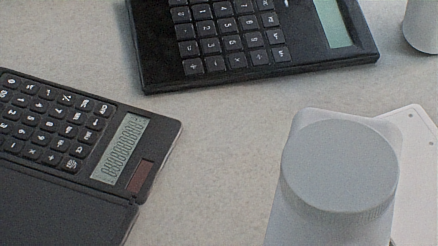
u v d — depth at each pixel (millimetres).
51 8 782
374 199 434
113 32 764
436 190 653
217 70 722
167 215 651
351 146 454
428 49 741
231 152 687
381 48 755
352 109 714
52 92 713
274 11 764
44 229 636
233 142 693
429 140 682
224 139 694
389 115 696
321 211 432
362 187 438
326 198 434
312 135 458
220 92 724
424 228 633
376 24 772
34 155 675
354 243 452
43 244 629
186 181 670
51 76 733
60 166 669
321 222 439
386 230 459
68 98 709
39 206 648
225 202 659
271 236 457
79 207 648
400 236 629
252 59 729
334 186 439
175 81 716
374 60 739
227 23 754
